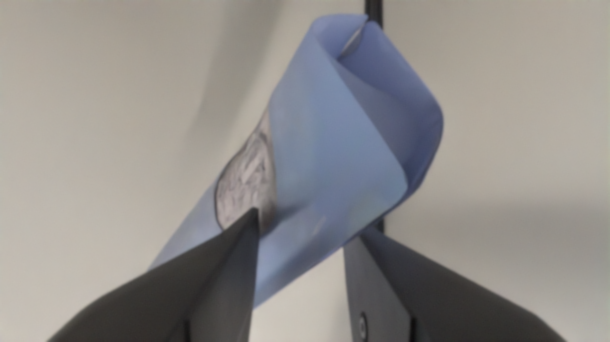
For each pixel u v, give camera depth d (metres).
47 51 0.288
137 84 0.325
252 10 0.408
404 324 0.062
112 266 0.294
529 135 0.327
